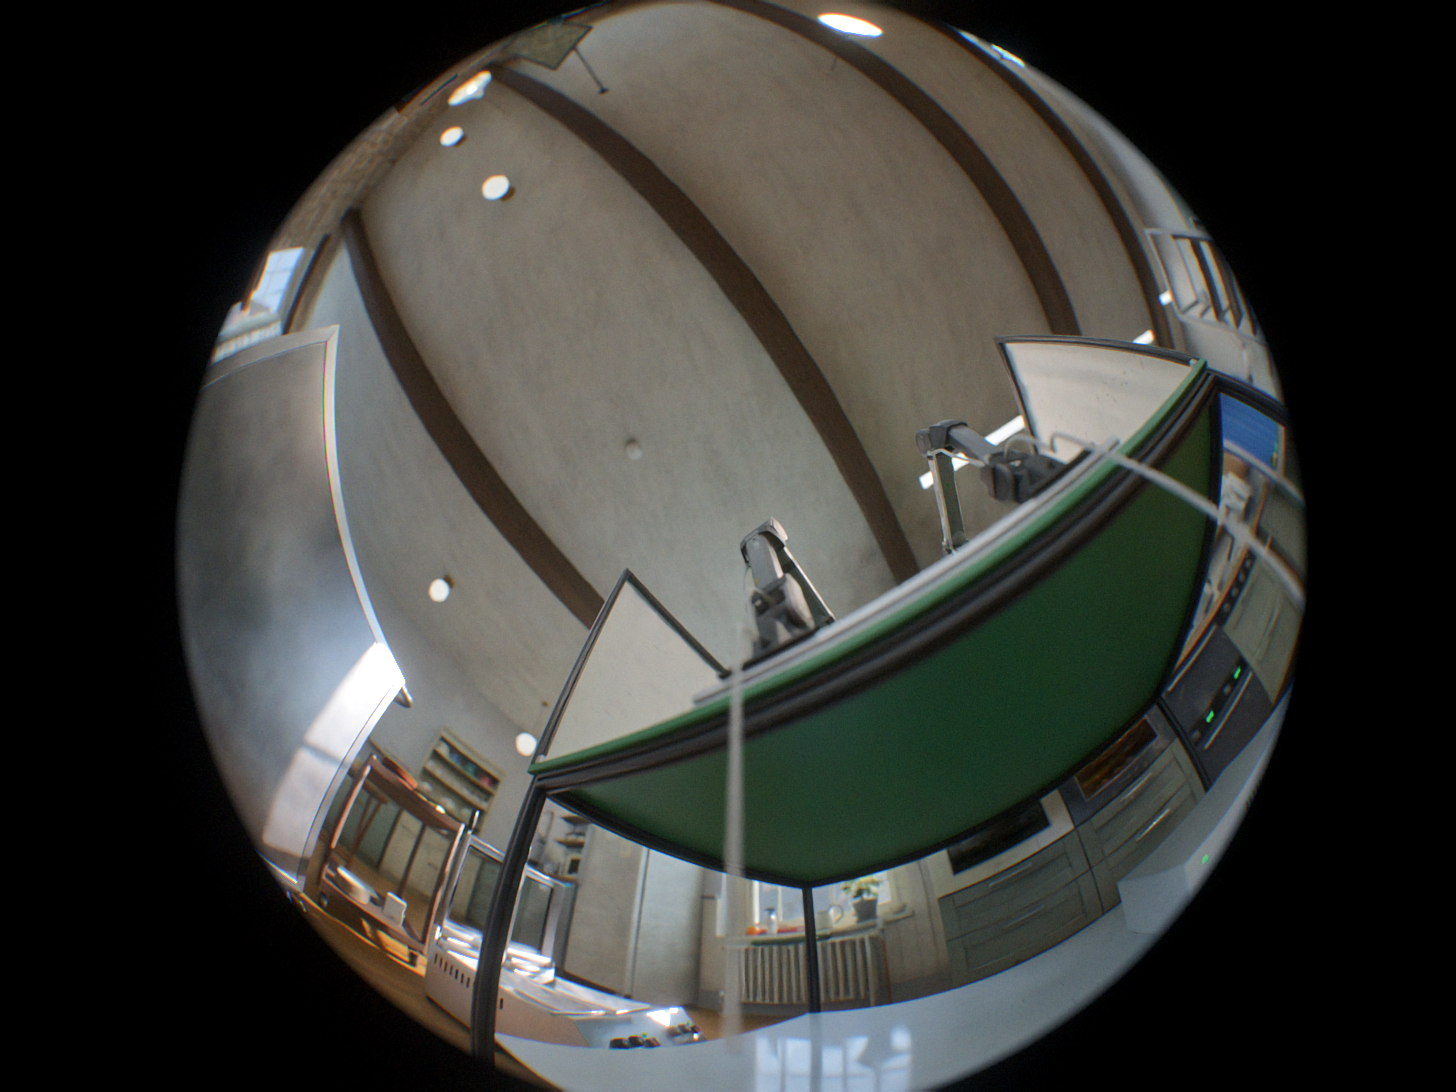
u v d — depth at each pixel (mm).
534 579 2837
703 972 1108
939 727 416
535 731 4005
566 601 2666
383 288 1361
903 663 314
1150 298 1083
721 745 371
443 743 2677
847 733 408
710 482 2454
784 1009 722
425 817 754
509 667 3402
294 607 281
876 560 2734
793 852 676
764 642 450
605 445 2319
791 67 705
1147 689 496
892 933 959
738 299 1697
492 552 2713
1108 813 523
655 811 540
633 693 909
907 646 305
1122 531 272
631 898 1334
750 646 3143
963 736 436
